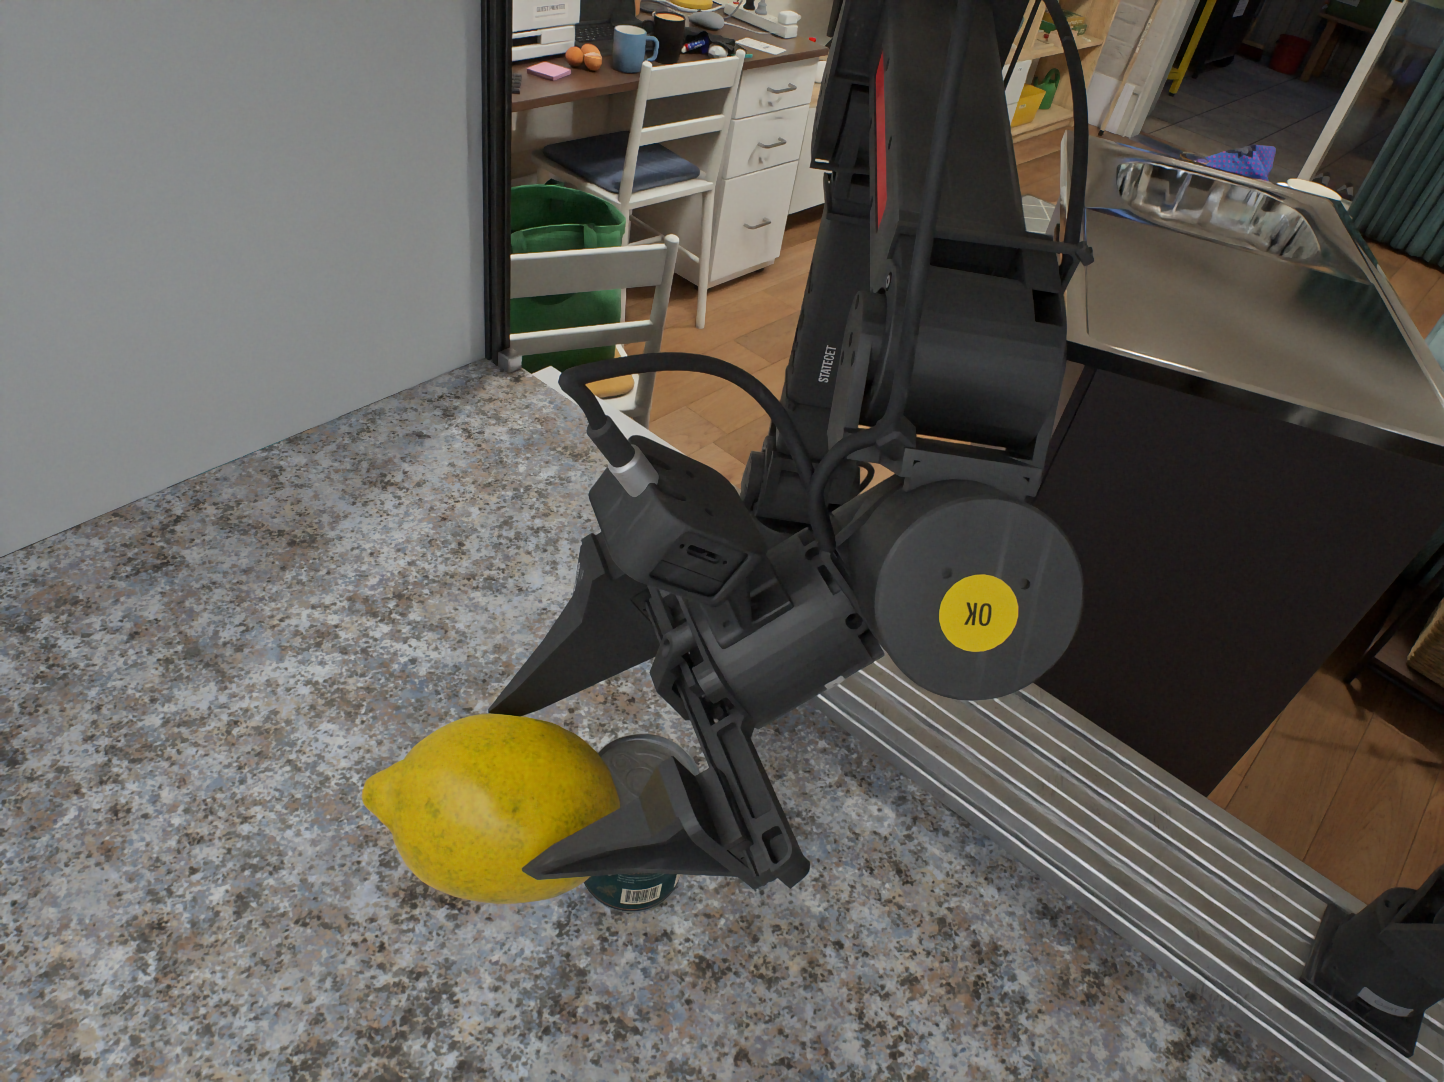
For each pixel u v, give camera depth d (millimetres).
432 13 775
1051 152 4716
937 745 688
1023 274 335
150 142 664
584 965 577
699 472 323
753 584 344
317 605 753
